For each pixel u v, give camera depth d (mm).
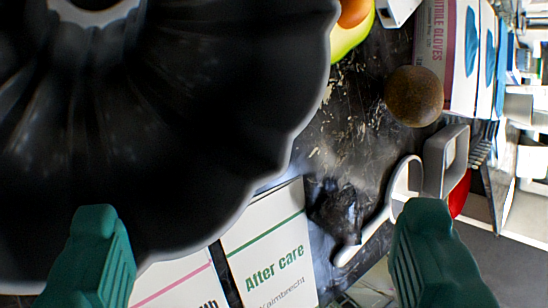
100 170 176
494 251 1797
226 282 285
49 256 109
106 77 161
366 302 1240
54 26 88
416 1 352
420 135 479
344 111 338
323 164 335
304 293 366
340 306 899
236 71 210
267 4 187
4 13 113
